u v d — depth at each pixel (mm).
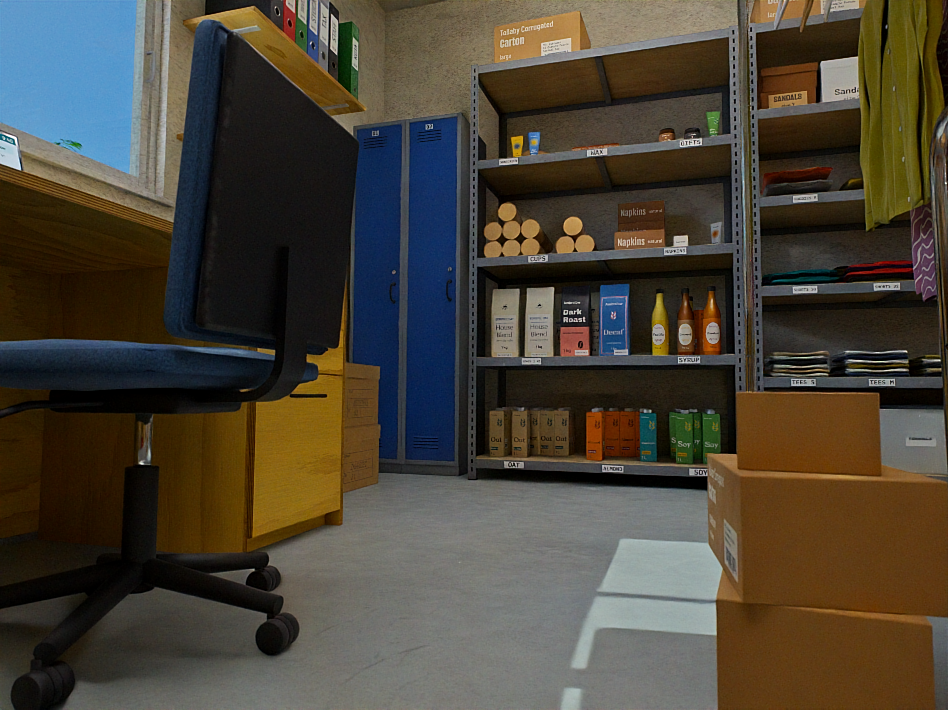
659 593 1323
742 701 783
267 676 922
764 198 2752
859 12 2689
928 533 745
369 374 2854
